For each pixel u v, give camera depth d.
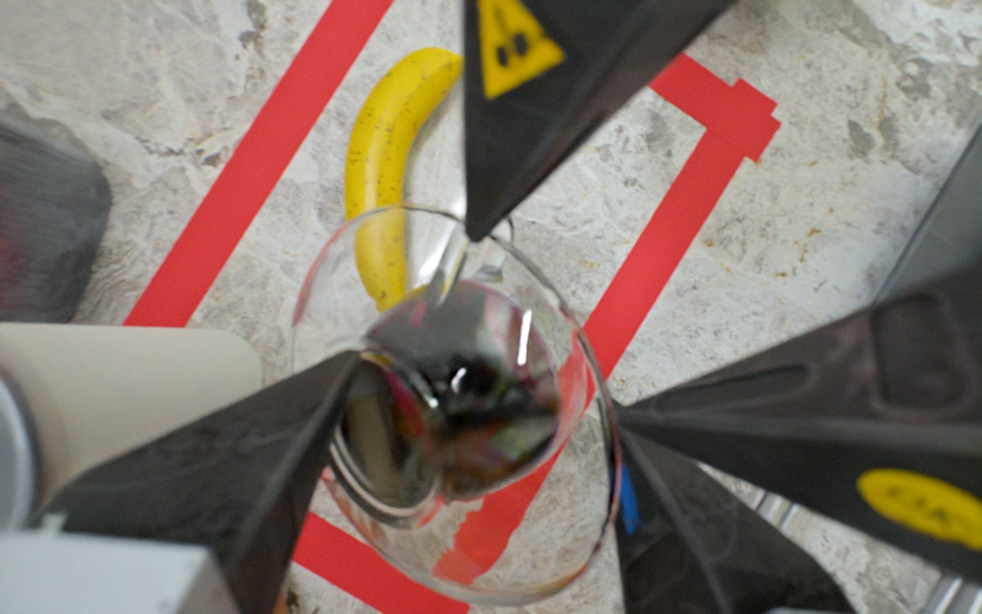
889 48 0.250
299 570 0.234
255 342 0.232
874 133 0.250
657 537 0.074
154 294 0.228
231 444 0.062
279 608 0.211
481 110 0.051
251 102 0.230
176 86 0.228
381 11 0.233
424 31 0.235
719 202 0.245
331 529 0.235
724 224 0.245
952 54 0.252
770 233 0.247
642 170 0.242
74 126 0.225
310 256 0.233
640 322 0.243
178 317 0.229
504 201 0.060
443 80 0.212
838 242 0.249
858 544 0.252
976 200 0.226
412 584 0.237
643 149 0.242
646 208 0.243
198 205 0.229
